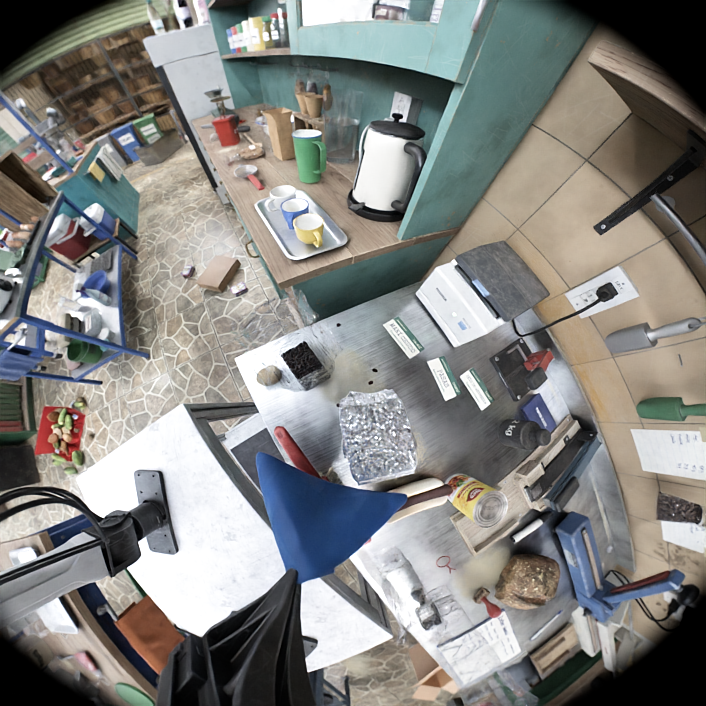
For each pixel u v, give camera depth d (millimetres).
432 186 298
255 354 409
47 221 581
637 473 246
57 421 980
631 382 249
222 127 521
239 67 576
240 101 782
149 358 1238
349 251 430
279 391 391
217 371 1234
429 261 627
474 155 243
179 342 1278
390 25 96
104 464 295
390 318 440
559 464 325
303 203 410
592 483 333
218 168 542
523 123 181
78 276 1167
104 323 1052
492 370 415
